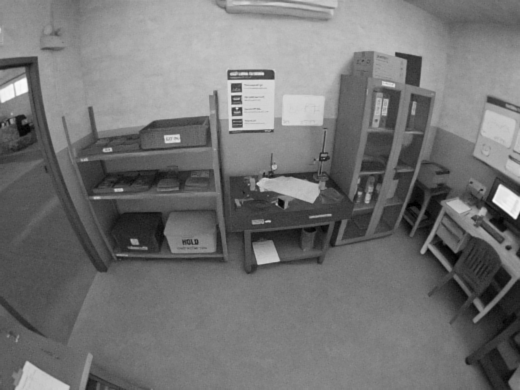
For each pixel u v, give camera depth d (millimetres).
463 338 907
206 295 1728
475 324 958
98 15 1297
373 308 1486
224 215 2374
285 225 1630
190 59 1643
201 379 1034
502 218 1153
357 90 1574
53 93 1170
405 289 1587
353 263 2000
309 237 1897
